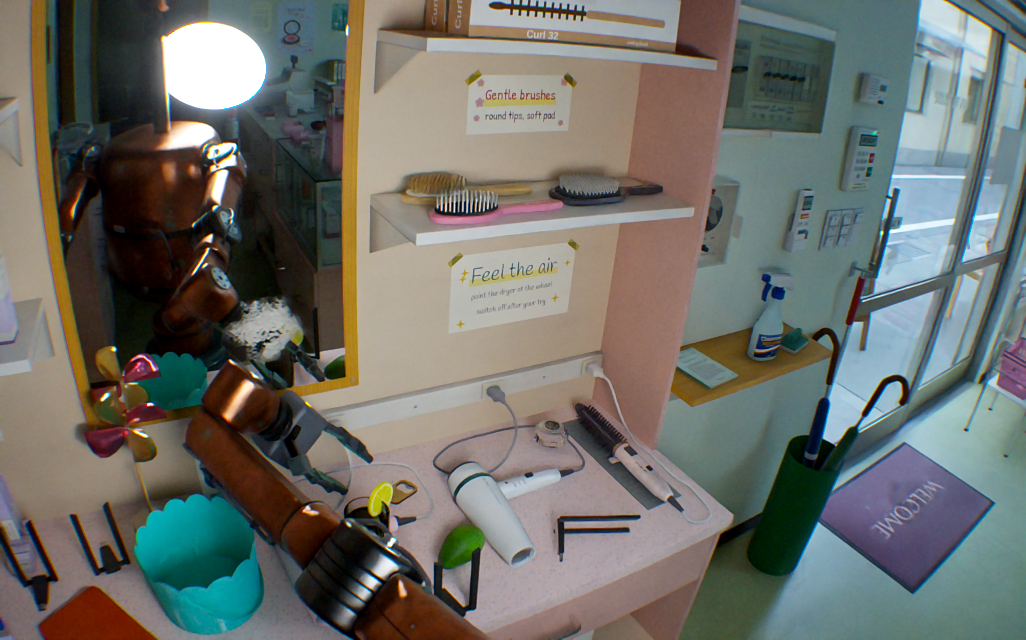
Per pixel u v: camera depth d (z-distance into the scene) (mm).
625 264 1339
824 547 2238
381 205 999
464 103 1055
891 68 1659
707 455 1922
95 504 978
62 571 842
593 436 1376
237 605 824
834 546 2241
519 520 1066
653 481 1208
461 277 1194
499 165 1138
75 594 809
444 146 1070
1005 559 2105
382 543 609
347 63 916
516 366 1351
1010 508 2402
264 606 887
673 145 1166
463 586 984
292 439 900
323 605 563
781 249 1692
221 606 799
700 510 1189
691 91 1103
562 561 1053
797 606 1973
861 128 1642
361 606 569
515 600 968
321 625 863
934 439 2916
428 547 1054
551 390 1431
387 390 1213
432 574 1000
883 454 2793
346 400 1175
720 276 1599
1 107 610
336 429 992
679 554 1163
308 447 933
